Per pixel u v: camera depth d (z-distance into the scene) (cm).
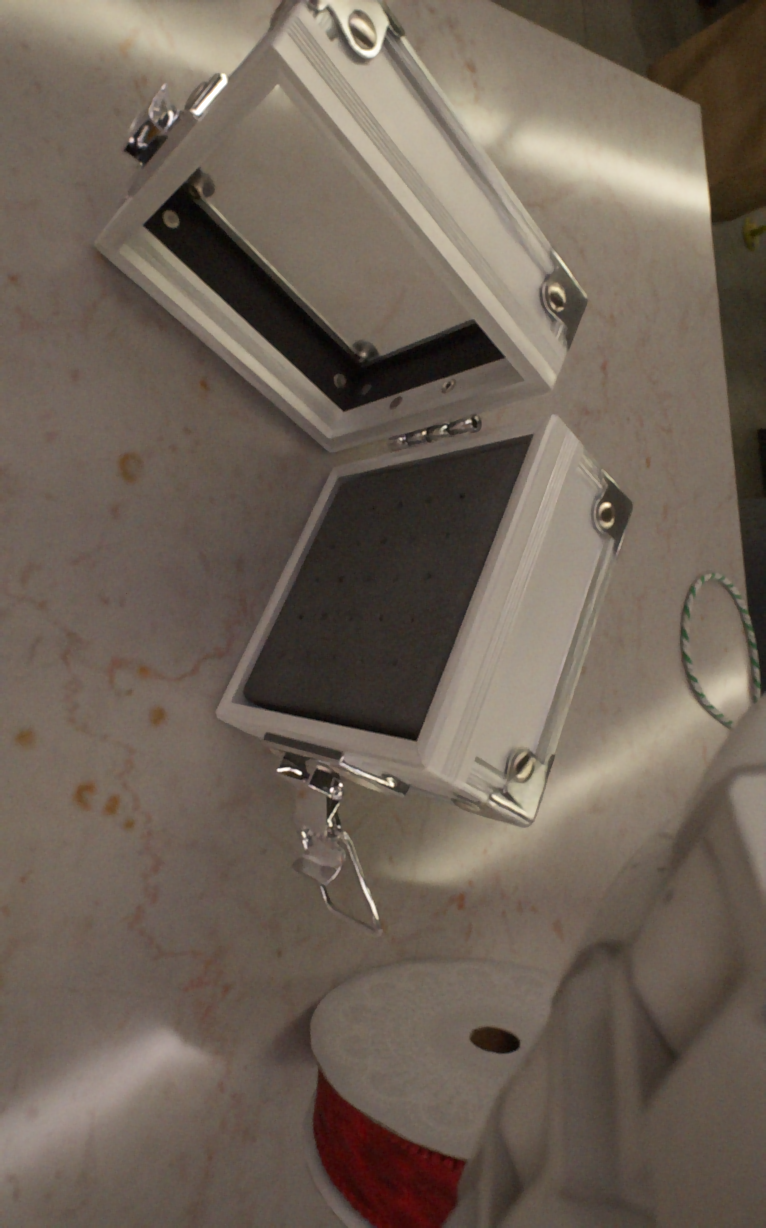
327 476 25.5
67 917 19.9
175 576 22.0
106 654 20.6
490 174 16.7
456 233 15.9
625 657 37.4
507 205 17.1
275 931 24.1
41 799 19.5
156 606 21.6
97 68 20.5
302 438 24.9
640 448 38.4
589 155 35.7
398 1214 17.8
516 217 17.3
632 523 37.9
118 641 20.9
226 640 23.0
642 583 38.5
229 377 23.1
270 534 24.1
